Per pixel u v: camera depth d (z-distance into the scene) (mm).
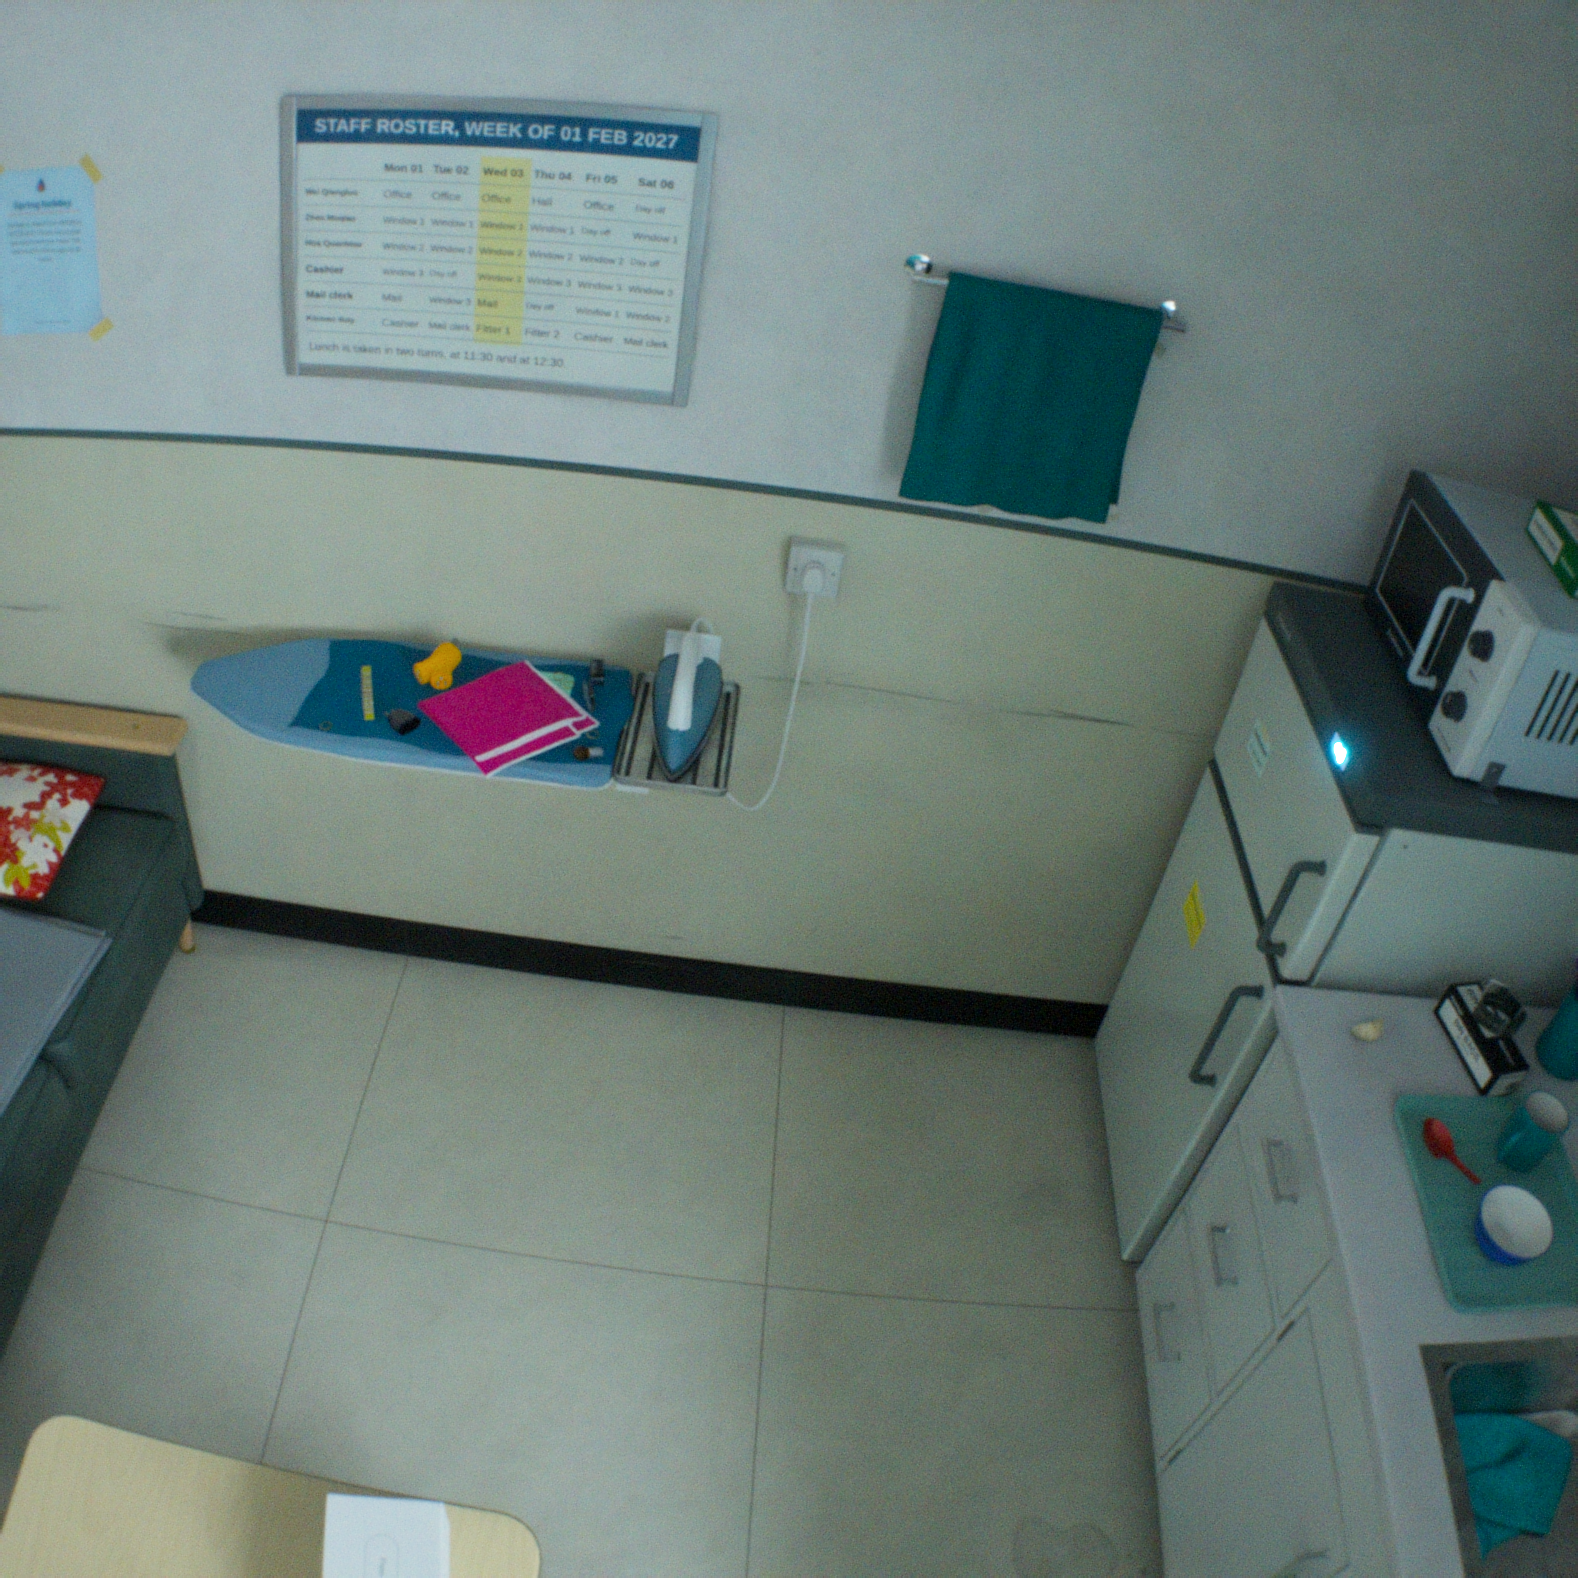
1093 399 1866
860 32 1606
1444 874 1704
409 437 2036
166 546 2172
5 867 2109
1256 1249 1784
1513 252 1710
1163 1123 2249
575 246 1819
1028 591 2171
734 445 2031
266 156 1727
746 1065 2683
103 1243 2130
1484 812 1634
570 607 2233
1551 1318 1387
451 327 1904
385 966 2752
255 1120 2402
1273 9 1526
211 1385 1968
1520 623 1509
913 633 2235
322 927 2743
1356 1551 1290
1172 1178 2166
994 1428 2117
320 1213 2273
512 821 2542
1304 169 1676
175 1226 2191
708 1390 2121
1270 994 1877
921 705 2328
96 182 1737
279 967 2704
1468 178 1646
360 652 2196
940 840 2521
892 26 1598
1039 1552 1938
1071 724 2337
